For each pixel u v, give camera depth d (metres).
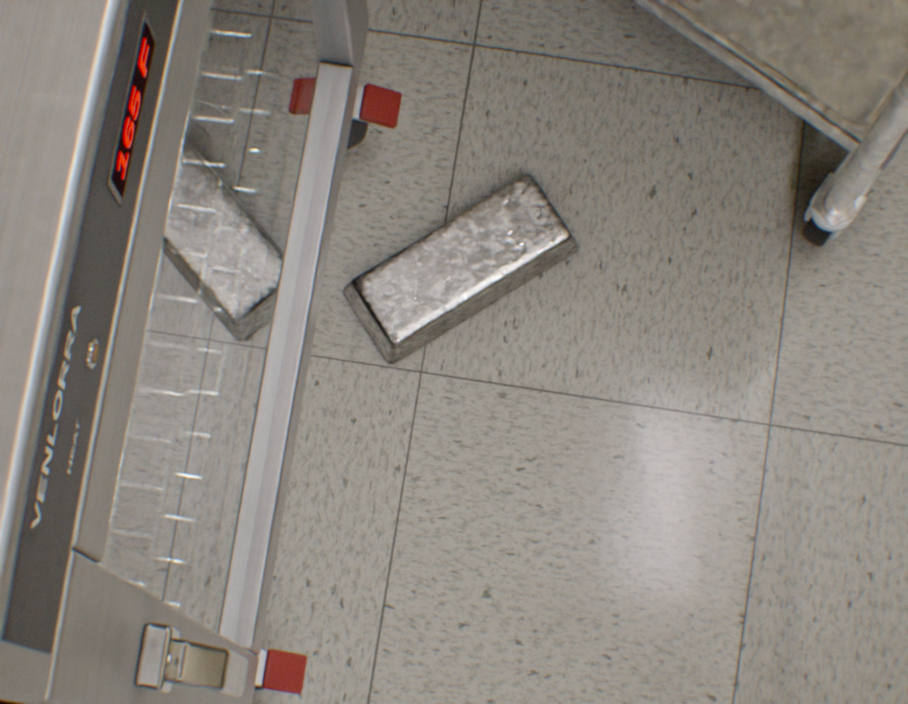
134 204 0.738
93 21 0.658
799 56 1.480
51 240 0.642
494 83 1.729
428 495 1.652
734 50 1.464
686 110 1.724
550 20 1.741
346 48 1.457
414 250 1.656
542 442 1.662
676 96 1.727
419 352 1.678
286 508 1.649
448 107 1.724
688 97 1.727
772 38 1.483
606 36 1.738
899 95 1.309
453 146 1.716
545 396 1.670
